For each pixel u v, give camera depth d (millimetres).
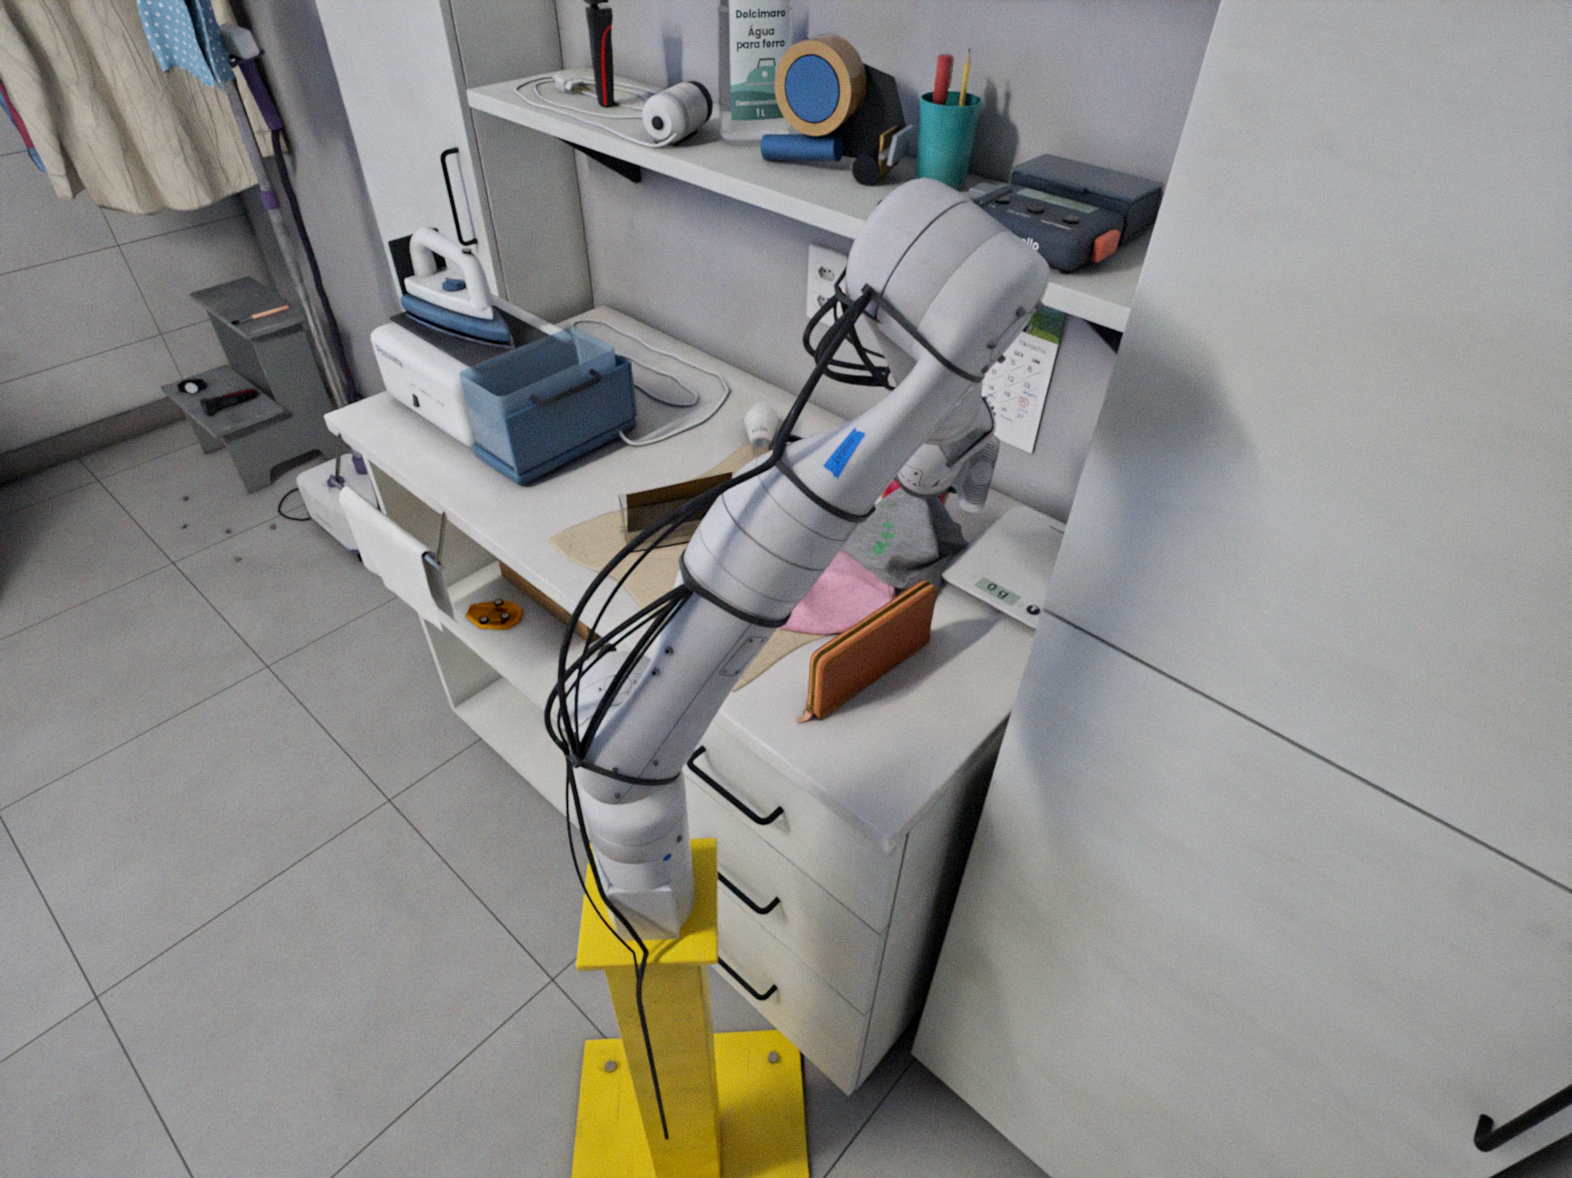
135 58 2171
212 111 2369
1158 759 830
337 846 1925
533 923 1805
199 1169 1476
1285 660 692
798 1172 1479
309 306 2274
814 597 1182
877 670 1090
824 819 1058
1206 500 671
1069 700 871
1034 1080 1294
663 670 644
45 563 2587
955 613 1196
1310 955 822
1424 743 649
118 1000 1676
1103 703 842
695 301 1679
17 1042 1617
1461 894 688
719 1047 1623
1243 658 716
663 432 1513
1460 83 462
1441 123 475
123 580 2540
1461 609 587
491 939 1778
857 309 528
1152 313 629
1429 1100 811
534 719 2057
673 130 1206
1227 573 689
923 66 1149
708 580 614
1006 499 1390
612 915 859
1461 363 521
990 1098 1421
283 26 2229
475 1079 1586
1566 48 431
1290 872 790
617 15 1461
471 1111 1548
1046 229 920
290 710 2201
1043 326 1210
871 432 552
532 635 1794
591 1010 1679
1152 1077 1089
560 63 1600
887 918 1100
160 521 2742
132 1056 1603
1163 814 860
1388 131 492
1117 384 674
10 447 2844
